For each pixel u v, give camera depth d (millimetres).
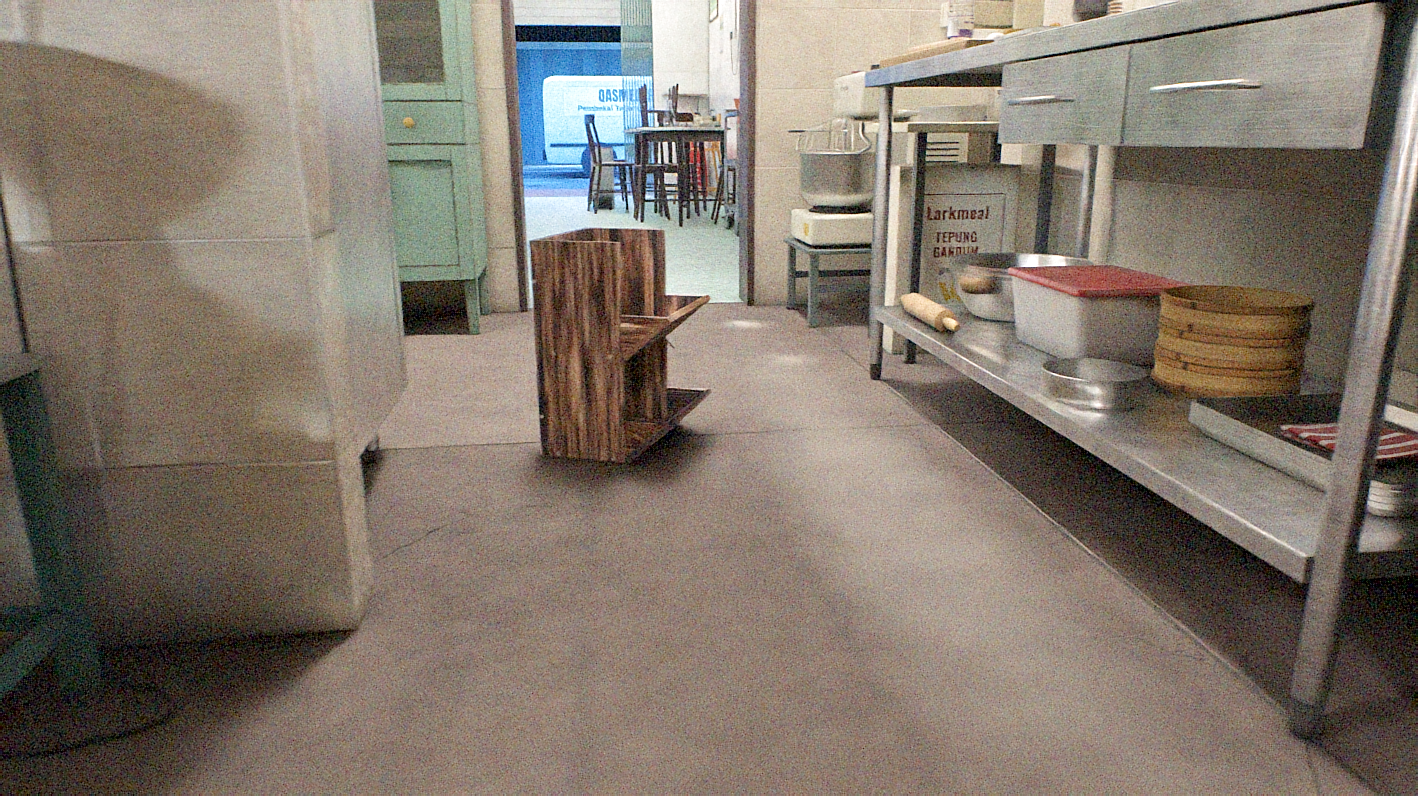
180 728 1132
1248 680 1219
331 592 1334
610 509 1789
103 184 1156
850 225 3406
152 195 1167
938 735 1110
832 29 3678
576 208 9305
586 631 1348
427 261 3276
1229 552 1591
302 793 1018
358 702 1182
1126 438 1485
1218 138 1147
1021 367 1941
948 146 3387
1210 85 1092
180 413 1241
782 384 2681
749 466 2017
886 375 2774
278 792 1020
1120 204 2621
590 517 1752
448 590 1473
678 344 3204
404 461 2061
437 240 3262
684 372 2824
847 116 3457
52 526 1123
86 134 1139
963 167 2904
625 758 1072
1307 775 1038
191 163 1163
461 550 1615
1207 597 1437
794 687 1209
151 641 1319
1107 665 1254
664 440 2193
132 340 1209
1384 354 967
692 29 10775
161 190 1167
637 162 8932
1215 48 1146
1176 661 1263
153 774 1050
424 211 3231
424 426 2310
